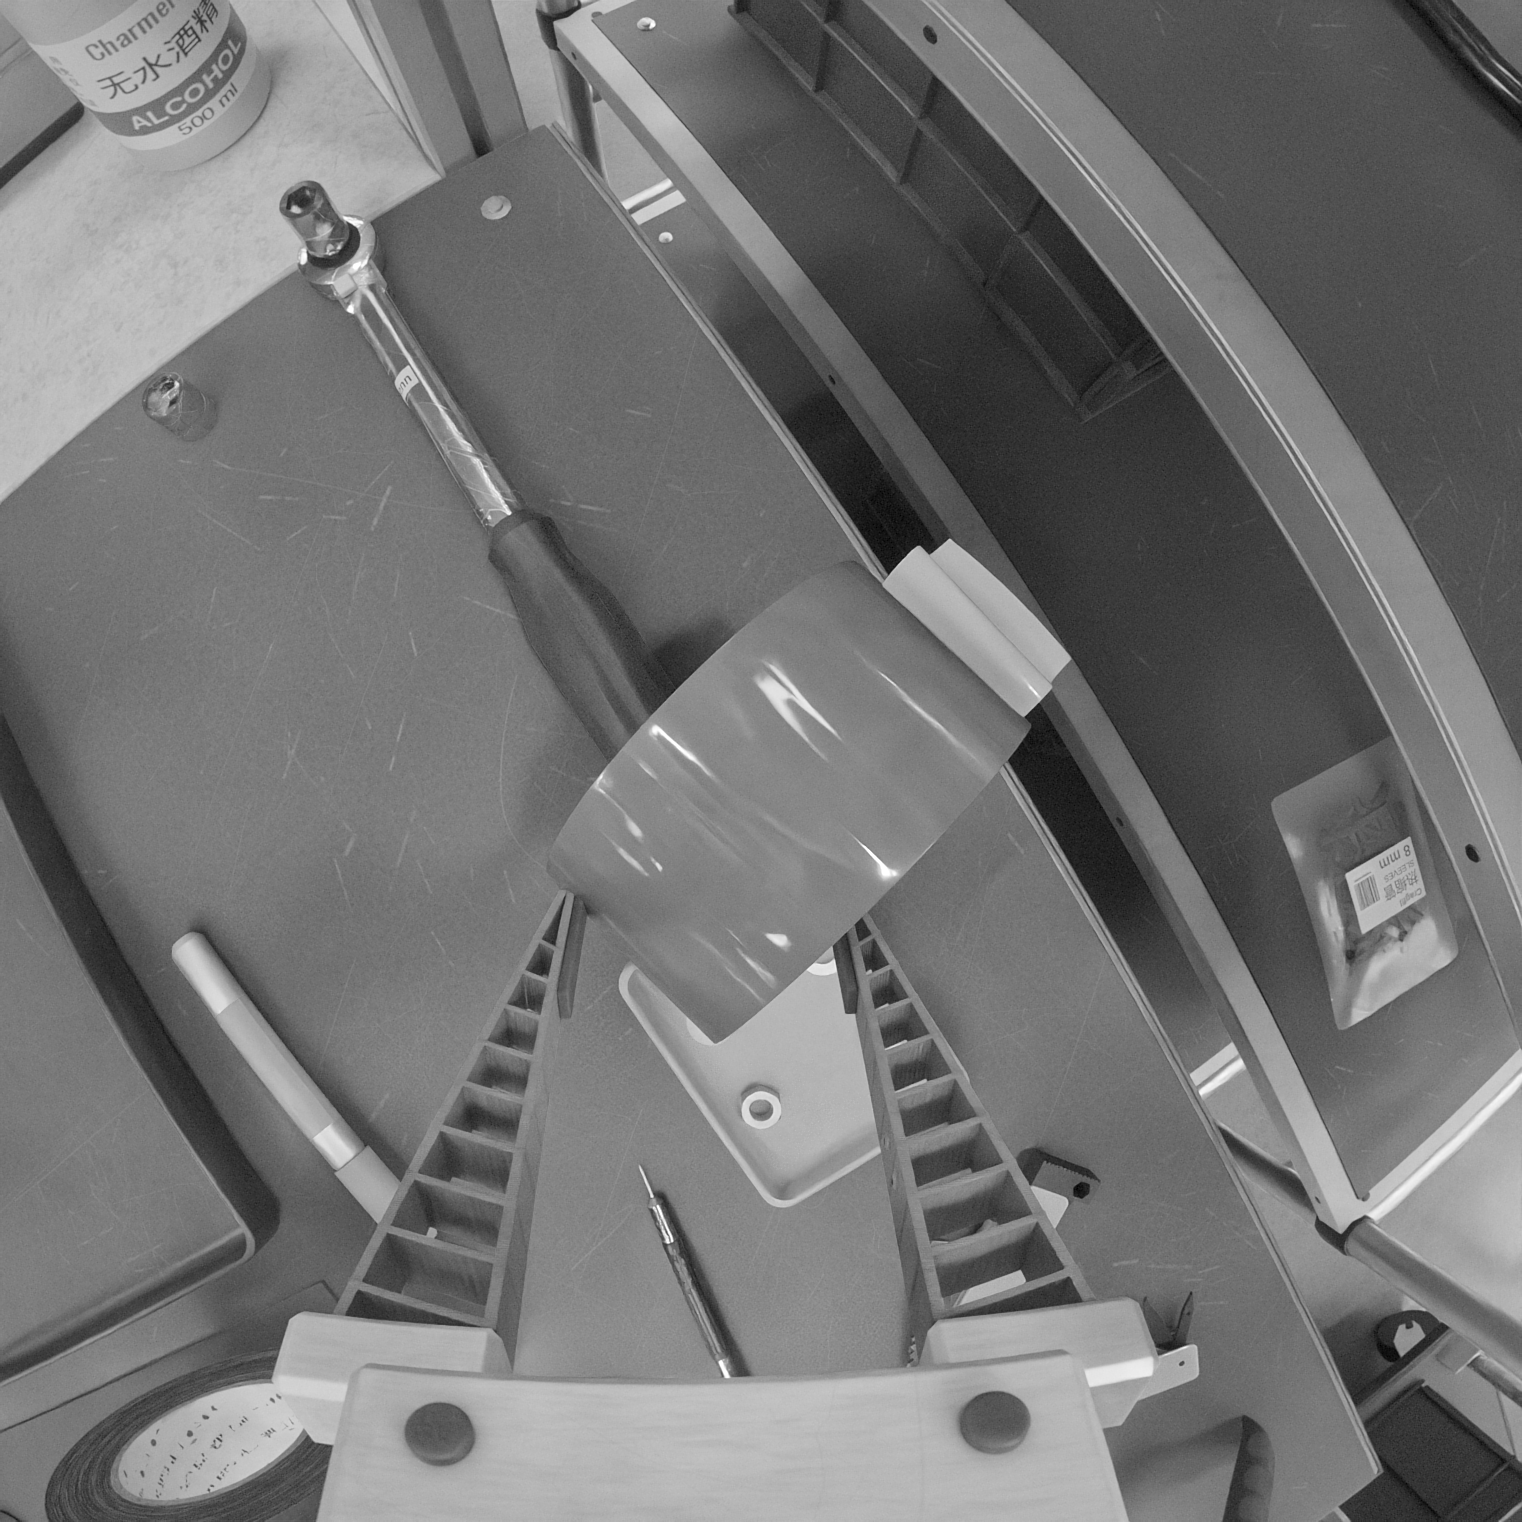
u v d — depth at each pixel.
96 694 0.330
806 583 0.178
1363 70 0.263
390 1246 0.116
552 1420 0.074
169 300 0.332
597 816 0.174
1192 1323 0.337
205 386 0.332
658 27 0.589
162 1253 0.325
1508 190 0.264
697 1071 0.330
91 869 0.329
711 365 0.337
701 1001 0.181
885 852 0.162
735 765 0.165
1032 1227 0.119
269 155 0.334
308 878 0.331
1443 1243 1.103
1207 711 0.591
